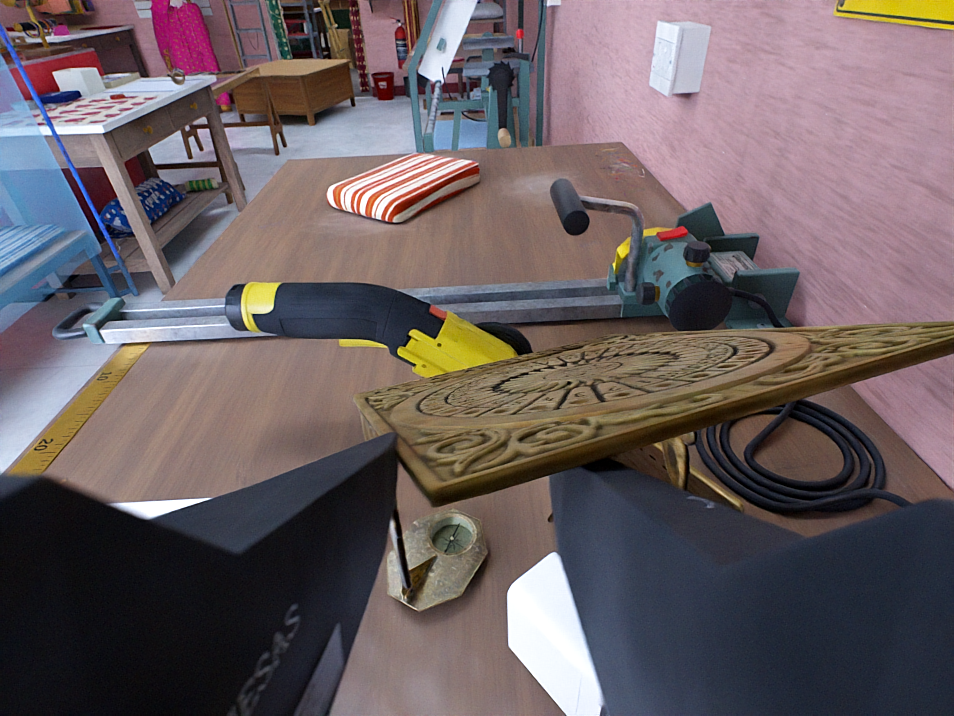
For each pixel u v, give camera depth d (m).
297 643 0.060
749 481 0.405
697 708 0.051
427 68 2.181
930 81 0.406
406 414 0.136
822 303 0.540
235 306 0.419
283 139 4.632
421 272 0.724
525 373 0.172
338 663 0.072
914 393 0.433
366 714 0.296
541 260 0.737
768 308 0.518
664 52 0.803
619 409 0.096
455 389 0.165
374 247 0.797
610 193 0.936
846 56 0.492
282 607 0.055
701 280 0.478
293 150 4.593
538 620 0.267
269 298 0.417
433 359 0.436
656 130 0.988
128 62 6.117
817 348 0.115
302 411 0.503
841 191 0.505
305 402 0.513
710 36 0.757
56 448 0.476
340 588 0.072
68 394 1.971
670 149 0.924
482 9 4.202
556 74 2.044
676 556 0.054
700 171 0.808
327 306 0.412
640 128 1.079
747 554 0.050
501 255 0.756
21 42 4.635
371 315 0.412
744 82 0.670
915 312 0.428
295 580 0.058
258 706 0.052
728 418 0.084
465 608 0.341
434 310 0.425
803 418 0.460
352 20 5.939
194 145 4.860
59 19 5.791
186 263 2.842
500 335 0.461
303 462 0.450
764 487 0.408
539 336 0.587
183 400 0.524
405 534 0.375
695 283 0.473
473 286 0.640
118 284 2.675
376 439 0.095
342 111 5.800
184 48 5.468
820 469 0.420
